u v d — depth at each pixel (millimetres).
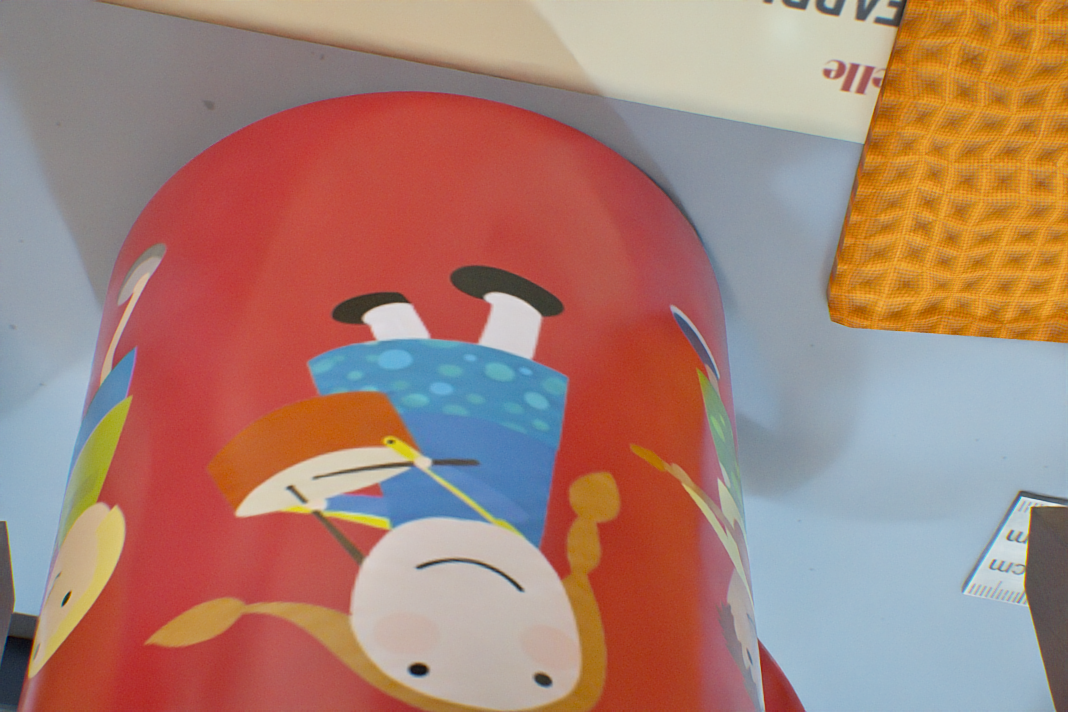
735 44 323
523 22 320
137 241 331
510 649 251
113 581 271
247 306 295
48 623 283
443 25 321
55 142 335
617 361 296
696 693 265
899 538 391
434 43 323
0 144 335
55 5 319
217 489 271
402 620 251
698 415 306
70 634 272
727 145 335
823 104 330
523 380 283
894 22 320
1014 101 324
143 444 287
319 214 305
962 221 340
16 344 362
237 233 309
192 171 328
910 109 326
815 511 387
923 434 375
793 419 372
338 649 248
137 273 323
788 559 395
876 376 366
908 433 374
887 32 321
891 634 408
